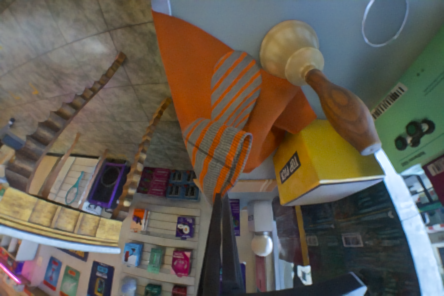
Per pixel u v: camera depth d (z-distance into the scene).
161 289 1.047
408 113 0.125
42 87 0.641
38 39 0.382
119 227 0.414
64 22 0.367
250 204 0.834
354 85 0.165
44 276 0.825
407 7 0.059
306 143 0.199
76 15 0.361
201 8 0.111
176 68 0.161
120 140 1.241
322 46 0.130
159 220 1.507
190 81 0.174
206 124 0.113
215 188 0.102
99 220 0.364
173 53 0.148
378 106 0.179
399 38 0.090
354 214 0.256
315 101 0.203
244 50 0.149
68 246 0.242
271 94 0.167
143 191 1.545
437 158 0.092
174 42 0.139
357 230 0.237
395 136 0.149
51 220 0.241
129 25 0.457
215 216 0.069
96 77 0.660
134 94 0.793
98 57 0.559
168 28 0.125
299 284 2.754
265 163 0.397
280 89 0.159
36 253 0.956
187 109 0.190
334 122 0.072
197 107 0.191
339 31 0.111
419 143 0.110
